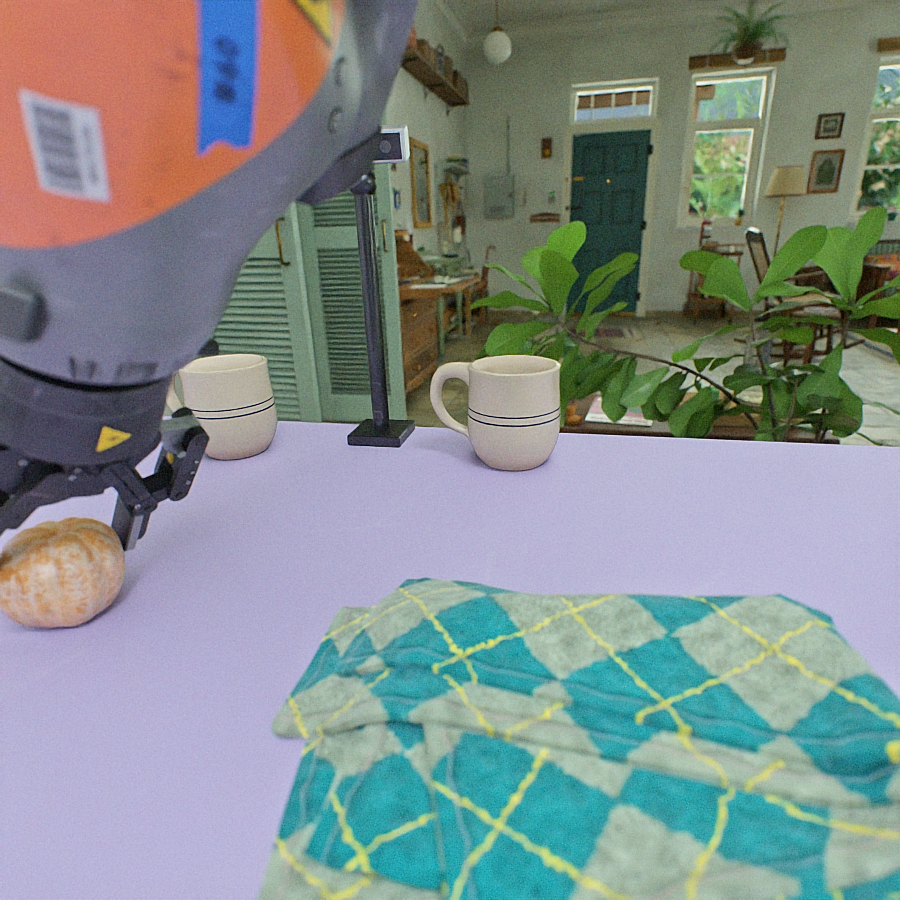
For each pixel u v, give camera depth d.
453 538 0.422
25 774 0.246
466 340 5.883
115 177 0.162
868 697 0.210
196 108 0.157
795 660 0.240
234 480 0.535
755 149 6.269
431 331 4.081
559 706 0.235
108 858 0.211
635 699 0.232
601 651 0.258
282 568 0.391
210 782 0.239
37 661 0.312
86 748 0.257
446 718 0.231
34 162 0.156
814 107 5.910
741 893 0.166
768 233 6.404
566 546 0.406
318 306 3.207
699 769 0.206
